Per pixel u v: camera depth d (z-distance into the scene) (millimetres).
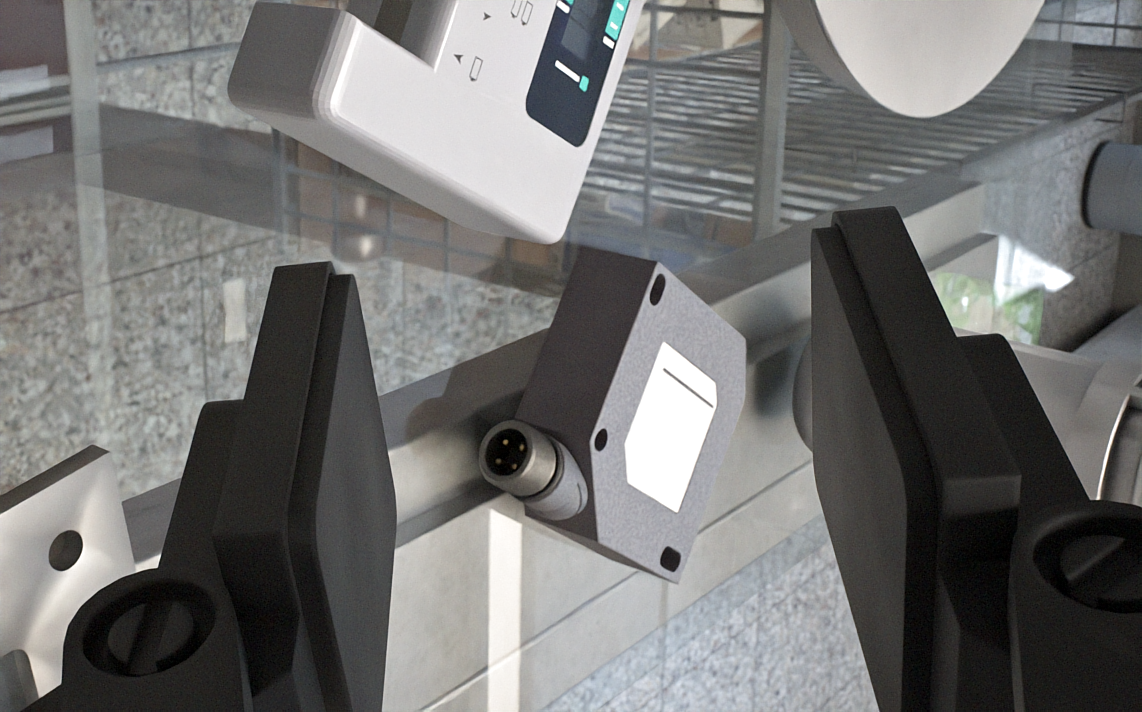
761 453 378
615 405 274
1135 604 95
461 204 234
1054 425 319
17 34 763
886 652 119
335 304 136
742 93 2241
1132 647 91
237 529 109
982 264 467
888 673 119
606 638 353
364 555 132
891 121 930
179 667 102
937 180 475
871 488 119
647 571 302
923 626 111
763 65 643
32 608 200
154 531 247
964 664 103
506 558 302
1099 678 90
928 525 106
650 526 291
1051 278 3419
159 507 256
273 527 109
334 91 202
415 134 215
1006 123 931
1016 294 3268
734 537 375
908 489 106
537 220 241
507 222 238
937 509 105
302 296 135
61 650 205
